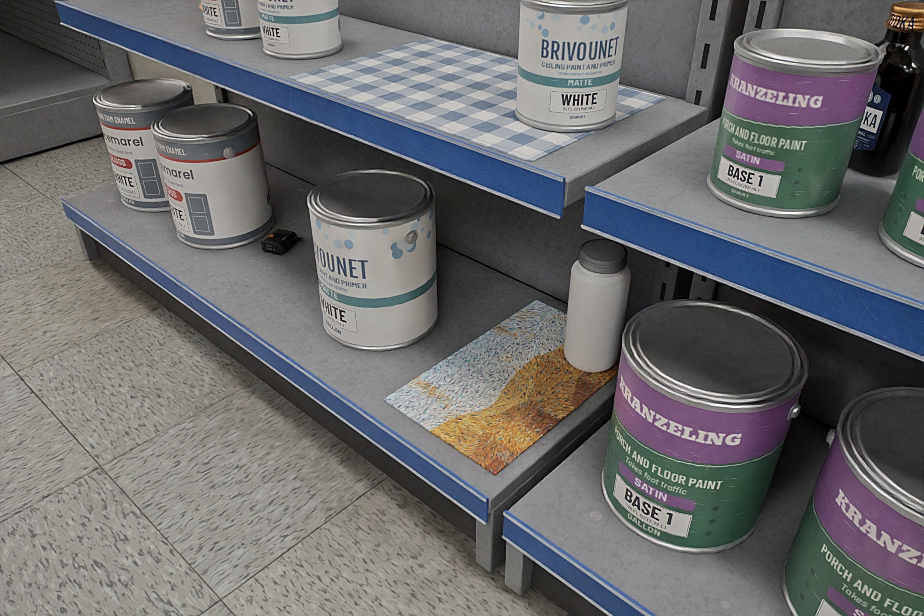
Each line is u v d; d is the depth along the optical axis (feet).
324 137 4.493
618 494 2.514
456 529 3.097
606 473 2.612
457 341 3.403
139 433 3.582
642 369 2.237
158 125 3.951
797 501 2.617
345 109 2.754
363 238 3.026
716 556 2.430
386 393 3.109
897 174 2.206
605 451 2.824
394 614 2.777
